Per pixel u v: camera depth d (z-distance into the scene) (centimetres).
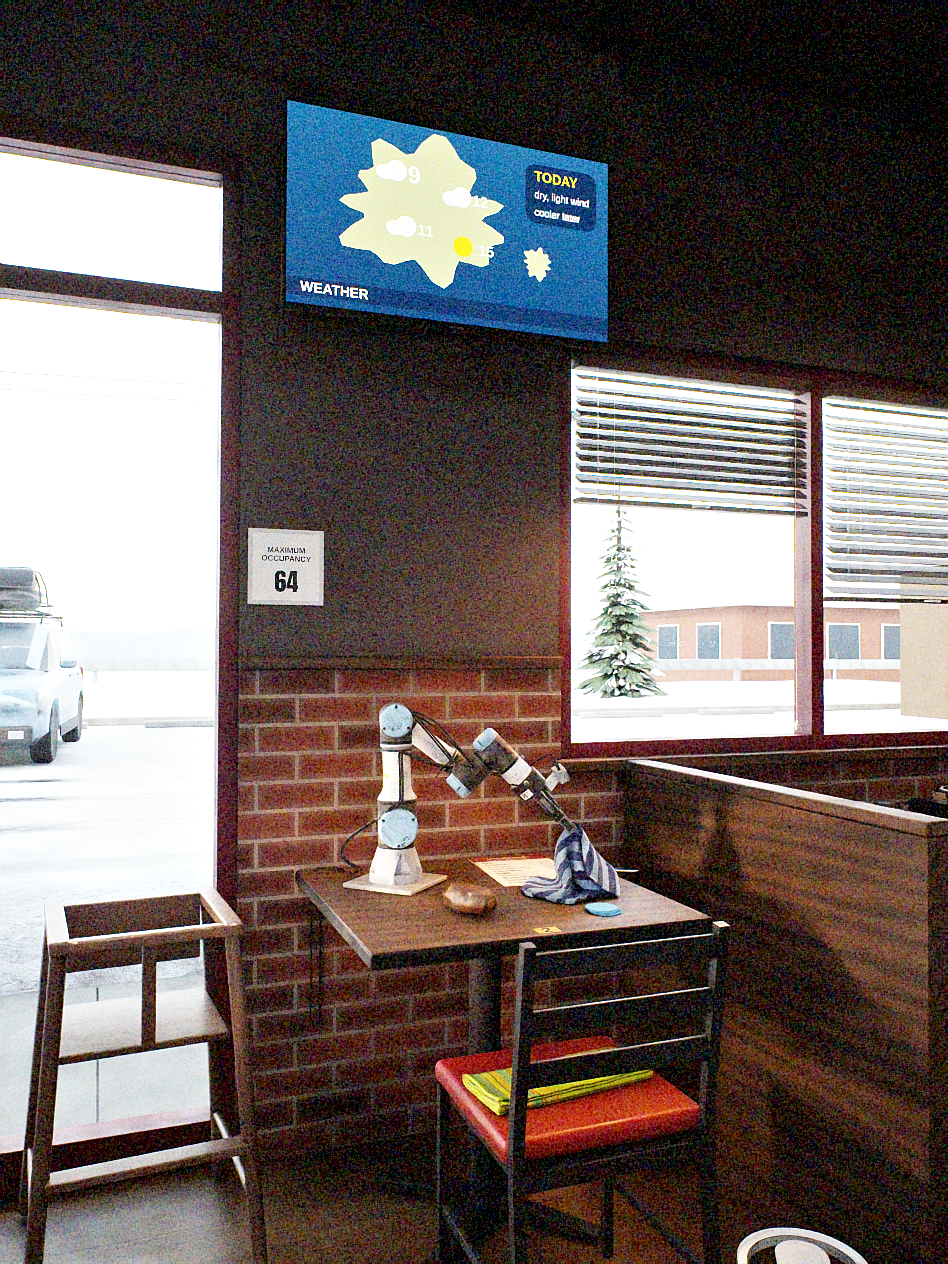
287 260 256.3
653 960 173.0
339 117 261.8
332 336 267.6
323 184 260.0
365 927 203.6
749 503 316.0
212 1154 203.0
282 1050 258.1
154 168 257.1
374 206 264.8
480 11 283.2
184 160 256.6
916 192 340.9
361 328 270.4
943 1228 185.9
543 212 282.4
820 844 213.7
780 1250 190.7
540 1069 167.9
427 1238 222.3
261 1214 206.5
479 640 281.0
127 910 231.4
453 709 276.4
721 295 312.0
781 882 225.7
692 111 309.4
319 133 259.8
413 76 277.0
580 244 286.5
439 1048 273.2
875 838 198.7
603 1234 215.4
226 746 257.7
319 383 266.1
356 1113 264.7
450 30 281.2
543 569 288.5
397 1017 269.2
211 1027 214.2
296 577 262.5
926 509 346.2
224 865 257.0
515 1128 166.7
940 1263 185.5
